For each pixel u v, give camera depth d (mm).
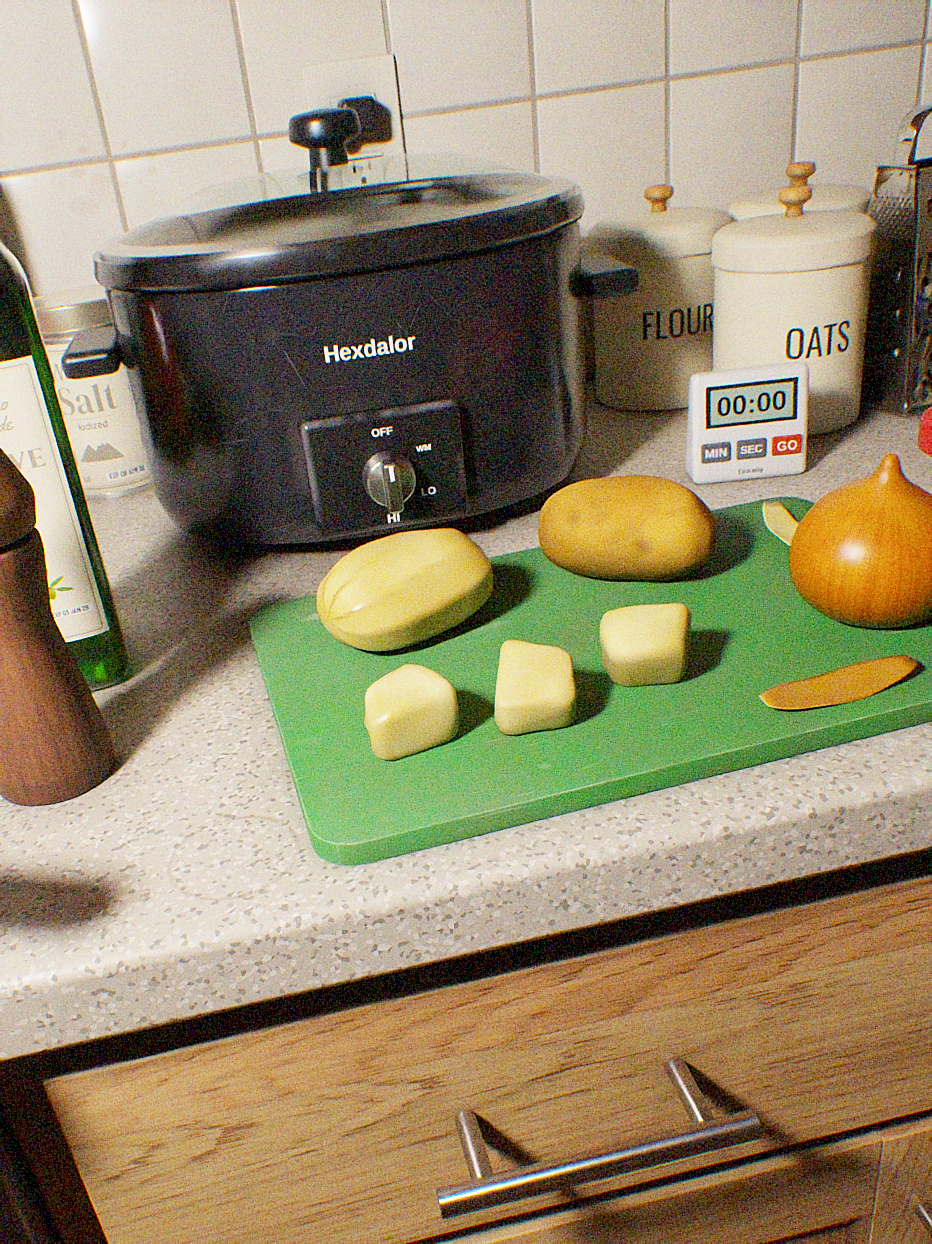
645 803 430
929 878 468
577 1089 488
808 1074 514
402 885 404
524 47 846
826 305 722
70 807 475
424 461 632
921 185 728
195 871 426
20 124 807
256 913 401
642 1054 486
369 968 412
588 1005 465
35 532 447
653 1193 540
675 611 478
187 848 440
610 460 774
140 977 393
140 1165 459
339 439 619
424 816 421
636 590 567
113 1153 453
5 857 449
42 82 797
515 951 459
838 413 762
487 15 831
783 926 465
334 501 636
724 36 869
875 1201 574
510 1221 536
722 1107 514
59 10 779
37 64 792
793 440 694
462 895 404
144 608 649
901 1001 502
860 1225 586
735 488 701
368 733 477
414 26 825
